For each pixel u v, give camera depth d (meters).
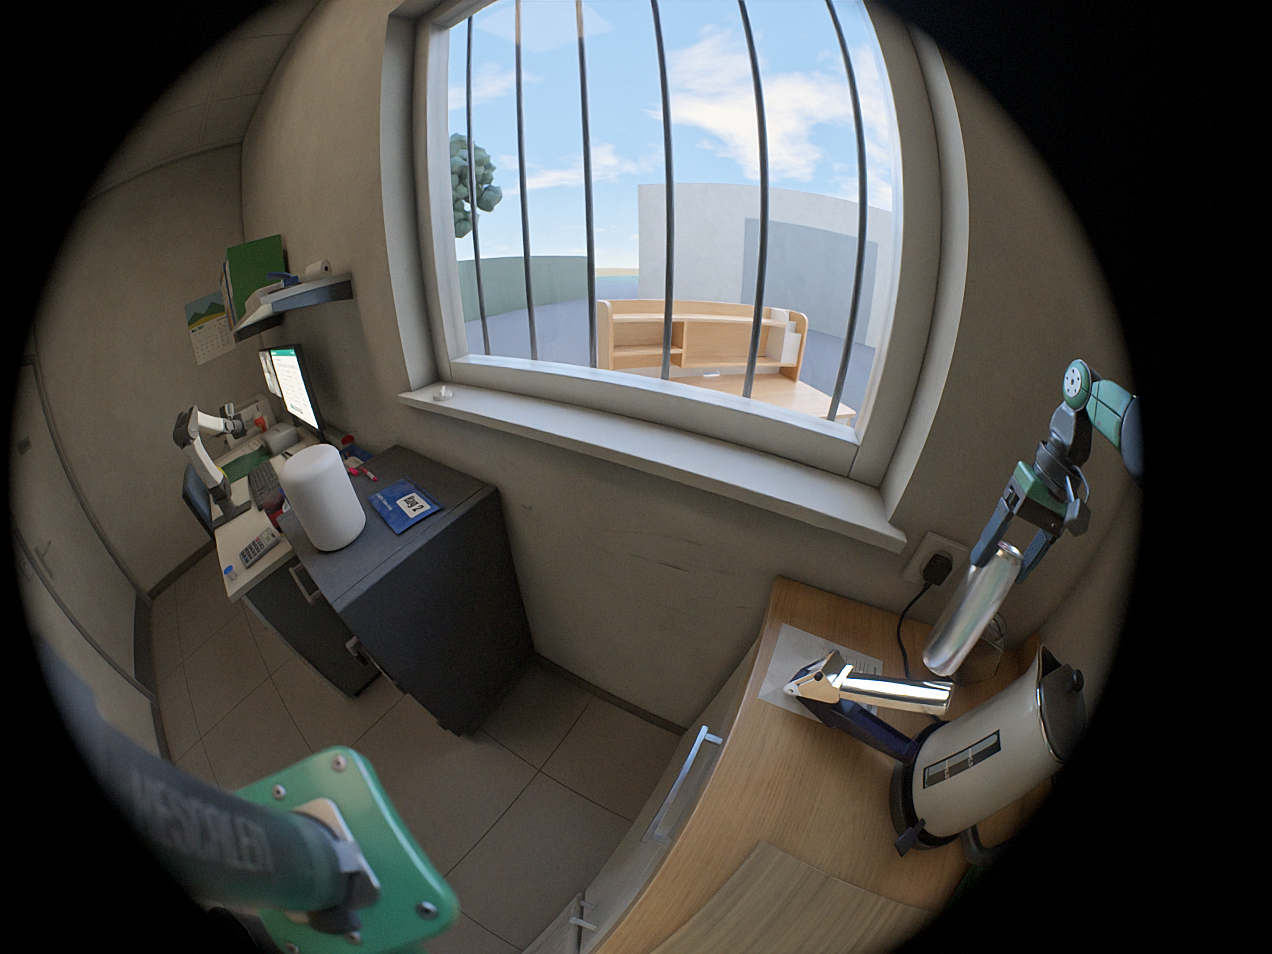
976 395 0.207
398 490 0.757
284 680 1.054
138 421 1.001
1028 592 0.196
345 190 0.573
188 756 0.526
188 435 0.649
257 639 1.196
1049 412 0.130
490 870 0.587
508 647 1.031
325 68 0.330
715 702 0.645
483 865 0.600
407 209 0.594
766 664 0.364
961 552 0.271
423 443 0.900
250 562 0.698
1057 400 0.115
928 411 0.273
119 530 0.920
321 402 1.322
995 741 0.080
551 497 0.704
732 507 0.484
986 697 0.194
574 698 1.137
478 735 1.005
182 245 0.871
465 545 0.742
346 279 0.711
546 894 0.526
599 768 0.907
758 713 0.313
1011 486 0.132
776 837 0.184
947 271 0.197
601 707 1.102
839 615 0.402
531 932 0.400
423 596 0.665
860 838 0.143
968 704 0.205
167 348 1.080
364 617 0.541
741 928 0.100
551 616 0.987
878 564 0.376
